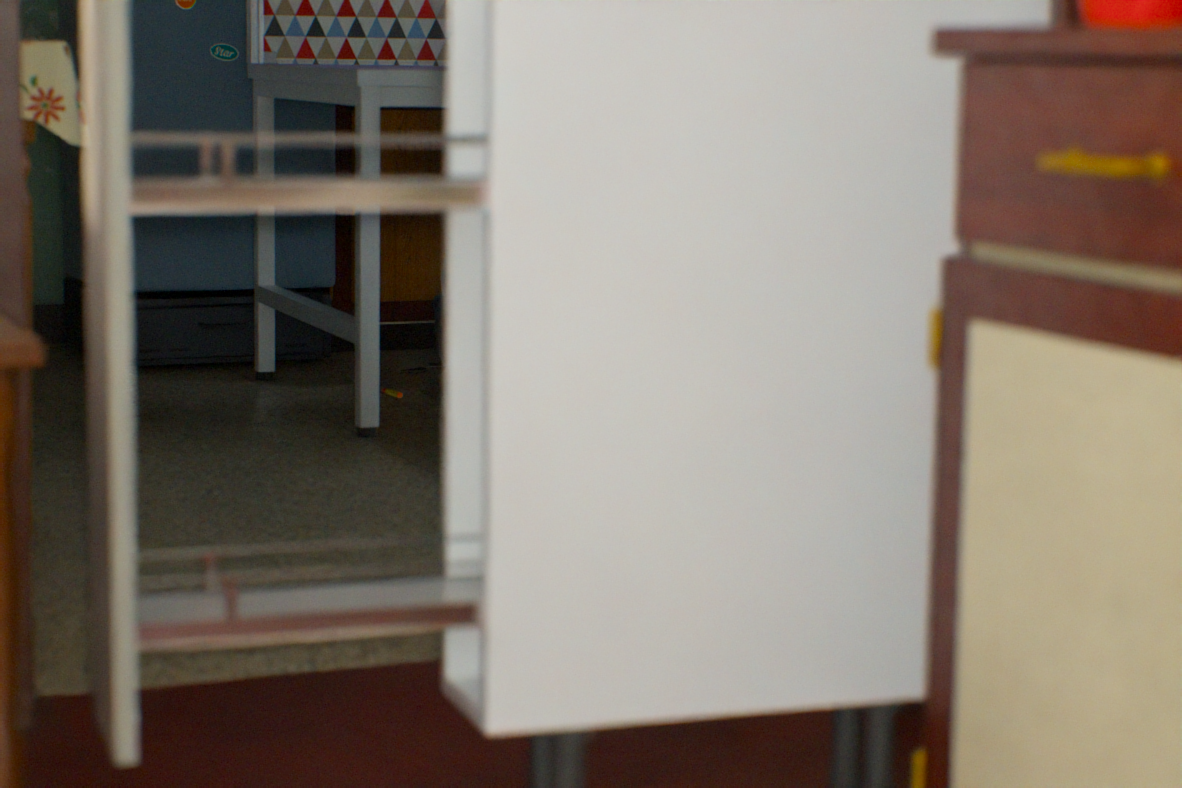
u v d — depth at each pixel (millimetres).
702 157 2077
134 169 5304
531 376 2054
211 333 5461
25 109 3391
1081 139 1745
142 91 5287
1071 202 1760
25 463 2554
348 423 4717
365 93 4452
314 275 5511
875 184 2137
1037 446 1812
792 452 2148
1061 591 1791
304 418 4771
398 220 5760
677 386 2101
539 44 2013
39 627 3043
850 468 2170
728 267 2101
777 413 2138
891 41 2122
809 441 2153
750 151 2092
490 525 2061
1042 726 1823
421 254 5796
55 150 5829
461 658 2211
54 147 5827
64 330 5889
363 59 5325
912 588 2210
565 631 2099
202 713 2665
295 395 5080
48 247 5856
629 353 2081
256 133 5215
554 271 2047
